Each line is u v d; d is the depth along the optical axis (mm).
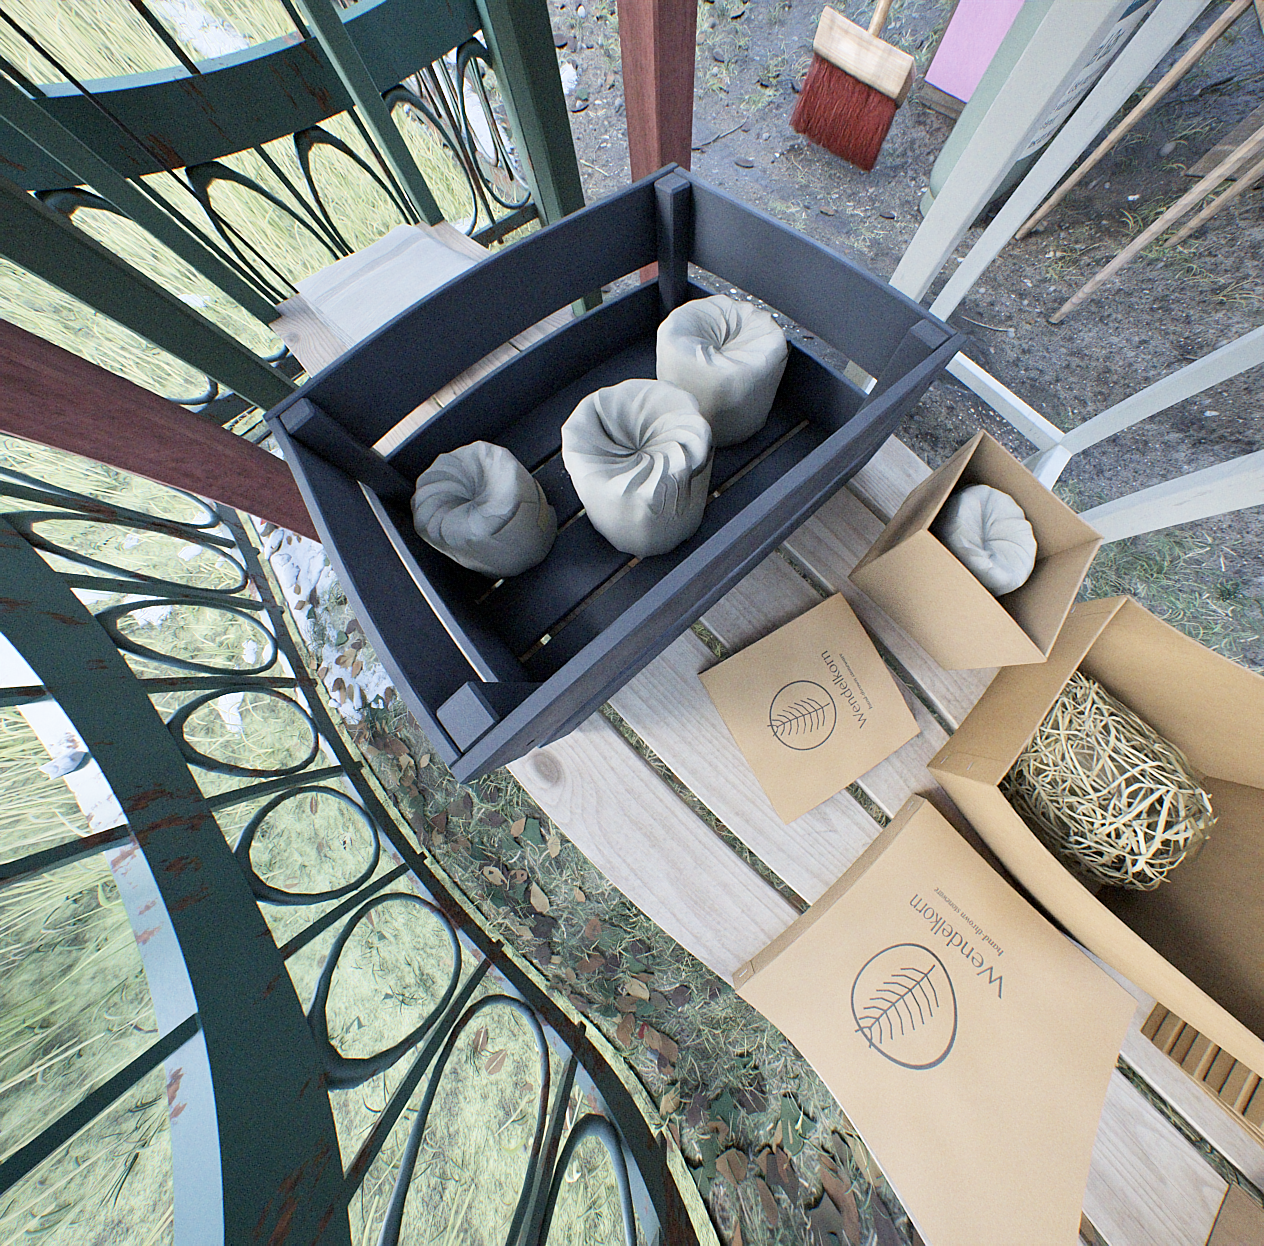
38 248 196
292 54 486
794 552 325
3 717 507
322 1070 243
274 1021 241
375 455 252
